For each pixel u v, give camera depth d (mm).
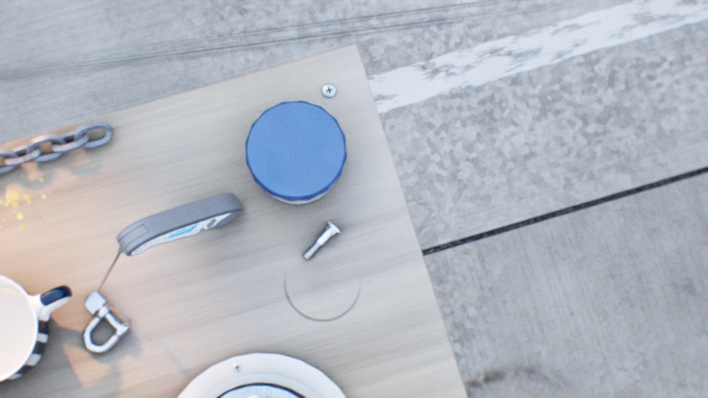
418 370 1133
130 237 1020
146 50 2040
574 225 1984
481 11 2048
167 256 1153
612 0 2050
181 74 2032
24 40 2044
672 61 2031
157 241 1047
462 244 1982
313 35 2043
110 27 2047
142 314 1144
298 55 2037
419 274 1149
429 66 2032
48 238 1157
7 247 1156
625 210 1987
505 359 1947
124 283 1149
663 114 2015
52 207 1162
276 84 1182
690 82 2024
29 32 2047
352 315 1143
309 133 1110
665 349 1948
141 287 1148
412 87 2024
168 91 2027
